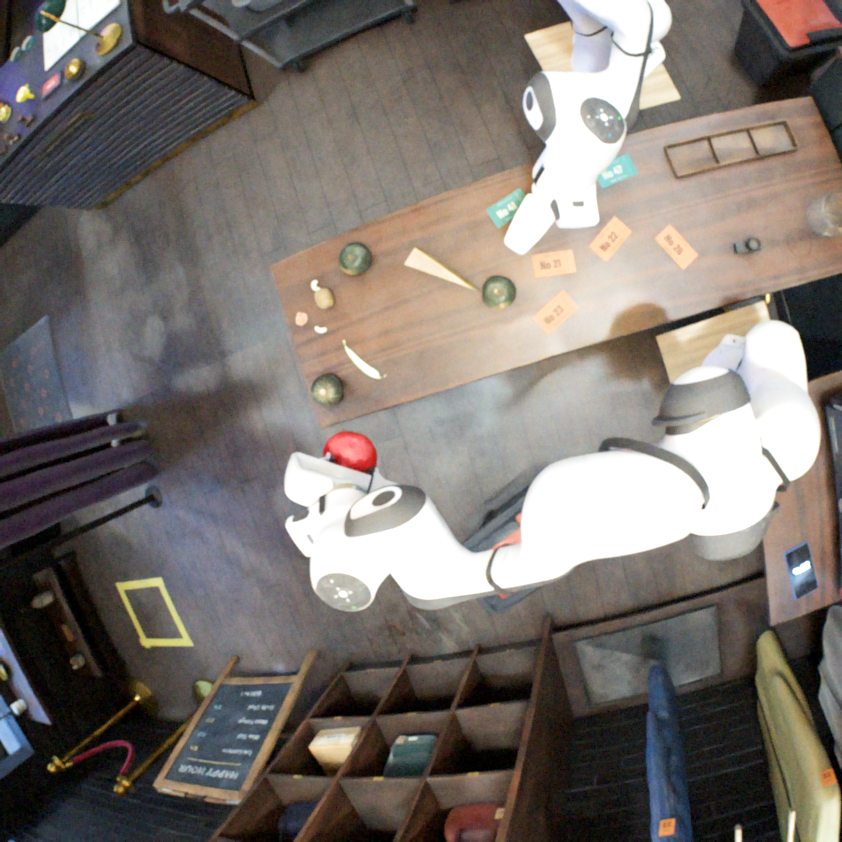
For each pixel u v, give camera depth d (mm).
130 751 2442
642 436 2071
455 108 2026
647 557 2144
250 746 2119
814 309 1464
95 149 1950
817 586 1148
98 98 1612
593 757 1916
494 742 1920
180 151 2357
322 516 779
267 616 2706
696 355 1123
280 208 2300
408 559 701
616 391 2070
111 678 3254
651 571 2148
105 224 2582
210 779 1967
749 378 789
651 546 537
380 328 1315
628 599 2195
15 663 2362
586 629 2140
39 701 2385
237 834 1516
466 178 2073
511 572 671
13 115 1561
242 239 2374
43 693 2696
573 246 1164
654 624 2055
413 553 698
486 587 699
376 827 1689
